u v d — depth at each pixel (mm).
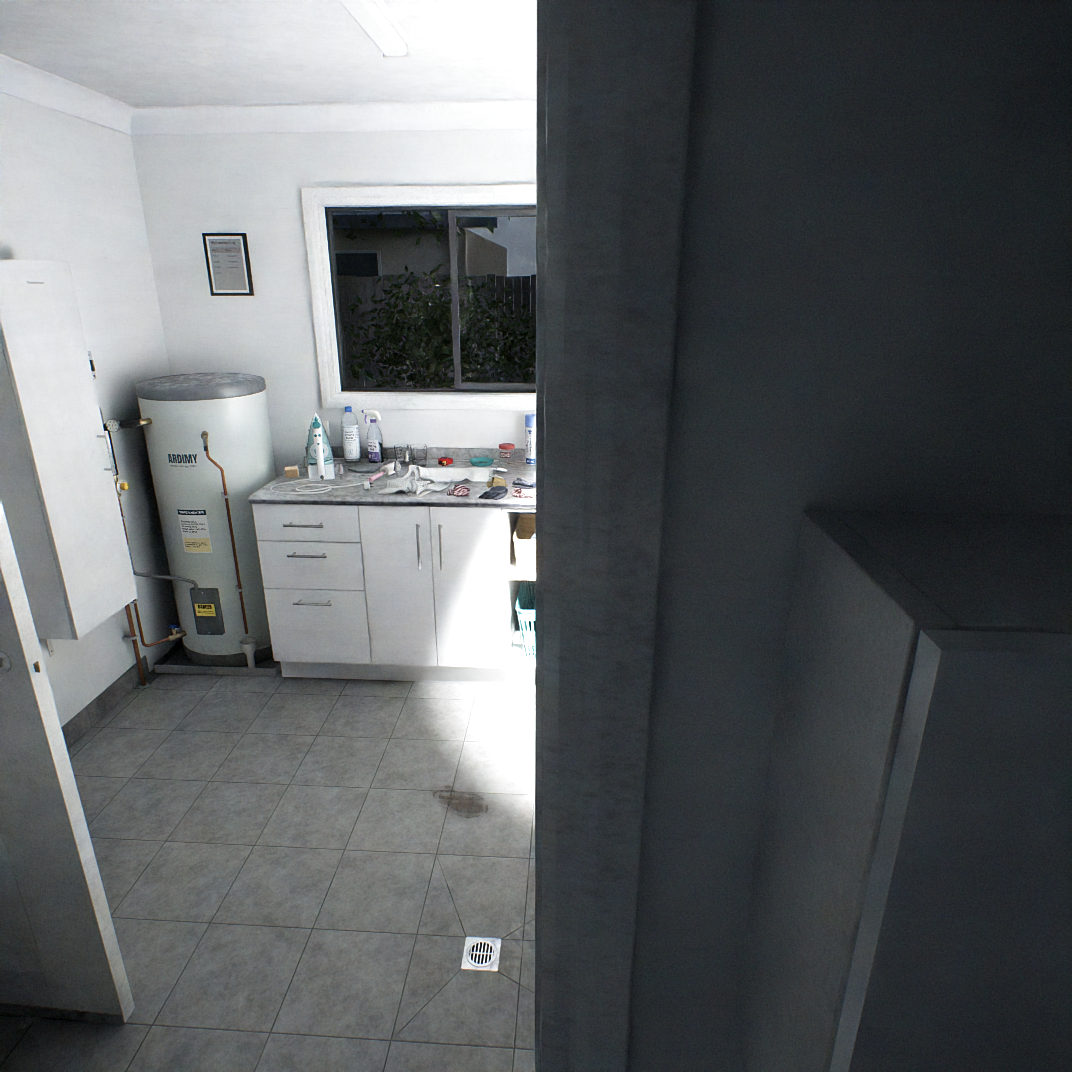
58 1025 1768
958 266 351
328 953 1955
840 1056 333
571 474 386
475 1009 1804
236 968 1913
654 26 311
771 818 446
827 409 379
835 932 337
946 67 324
